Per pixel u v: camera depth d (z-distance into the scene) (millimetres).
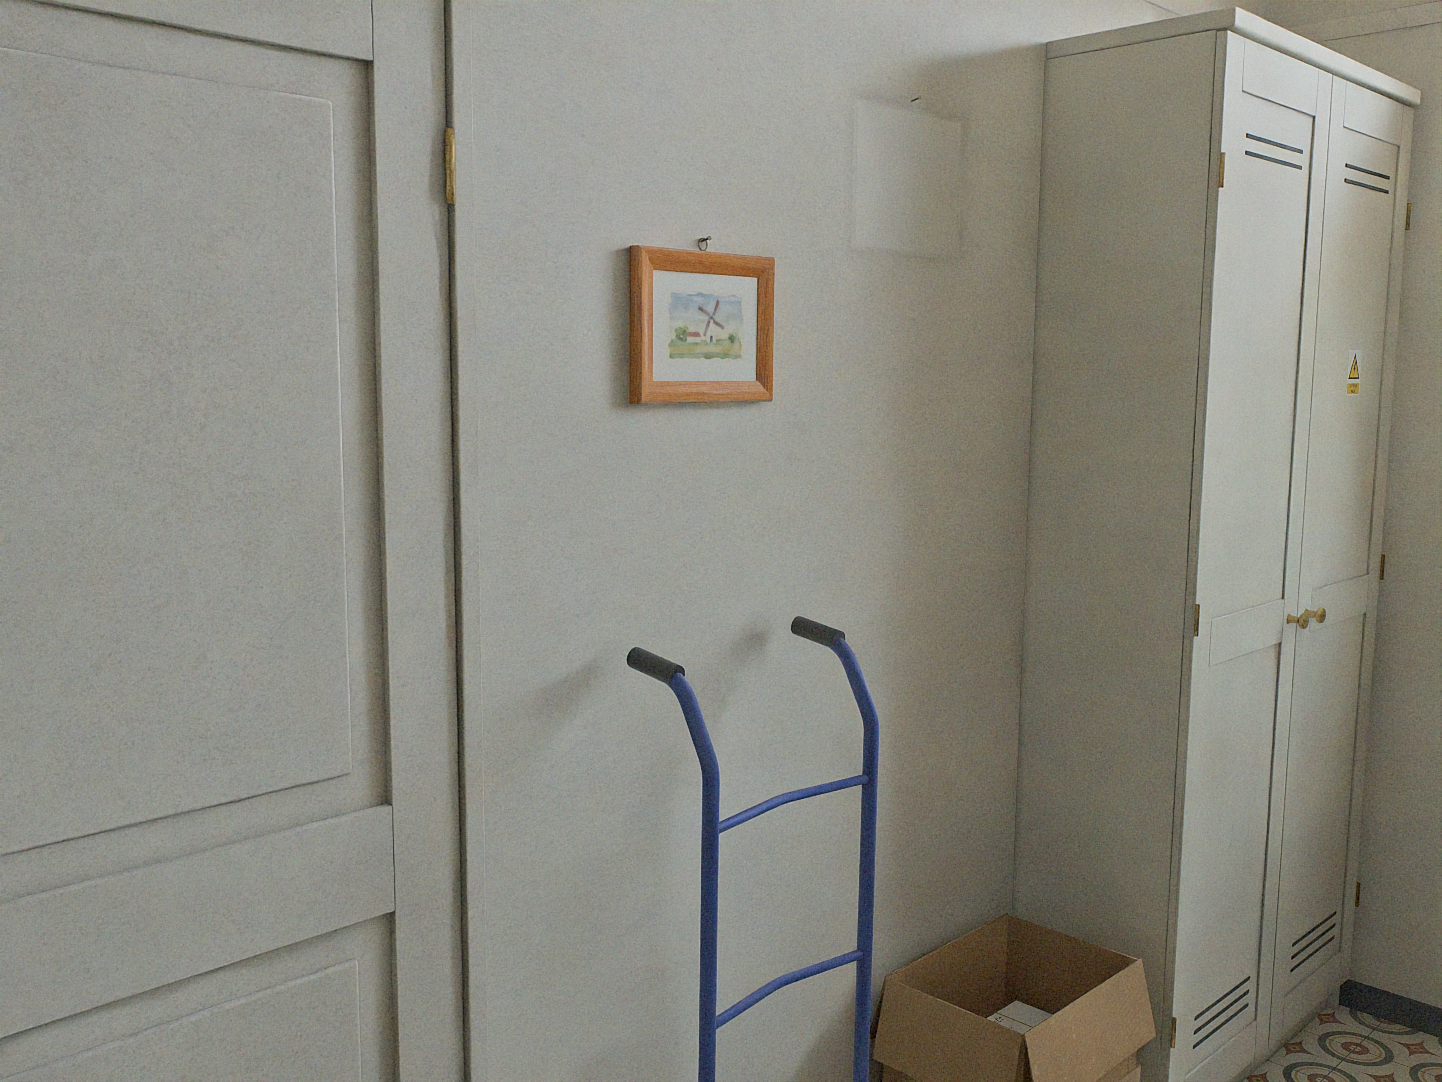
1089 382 2525
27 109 1300
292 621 1555
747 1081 2208
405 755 1678
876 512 2303
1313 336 2677
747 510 2071
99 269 1363
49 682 1368
